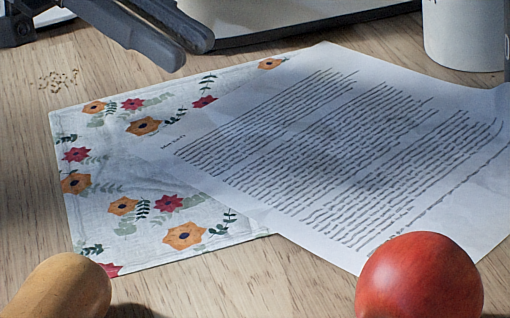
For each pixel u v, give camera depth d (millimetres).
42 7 634
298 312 541
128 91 790
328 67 780
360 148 673
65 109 778
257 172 663
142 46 607
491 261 556
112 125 745
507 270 547
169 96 772
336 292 551
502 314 517
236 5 802
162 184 667
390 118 702
